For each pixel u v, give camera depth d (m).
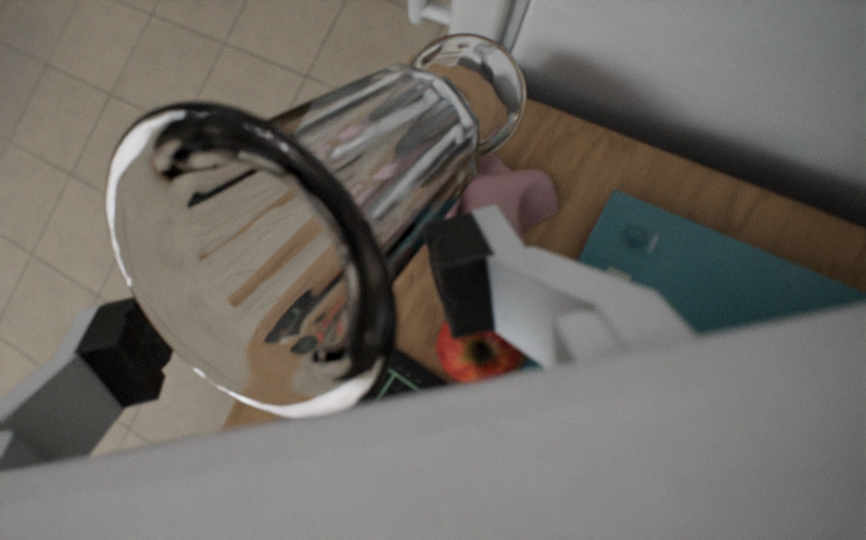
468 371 0.375
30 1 1.731
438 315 0.440
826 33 0.267
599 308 0.064
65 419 0.092
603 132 0.422
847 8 0.246
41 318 1.590
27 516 0.055
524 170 0.419
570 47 0.390
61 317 1.572
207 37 1.546
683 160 0.406
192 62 1.550
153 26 1.598
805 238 0.380
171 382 1.461
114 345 0.093
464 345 0.376
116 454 0.060
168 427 1.450
